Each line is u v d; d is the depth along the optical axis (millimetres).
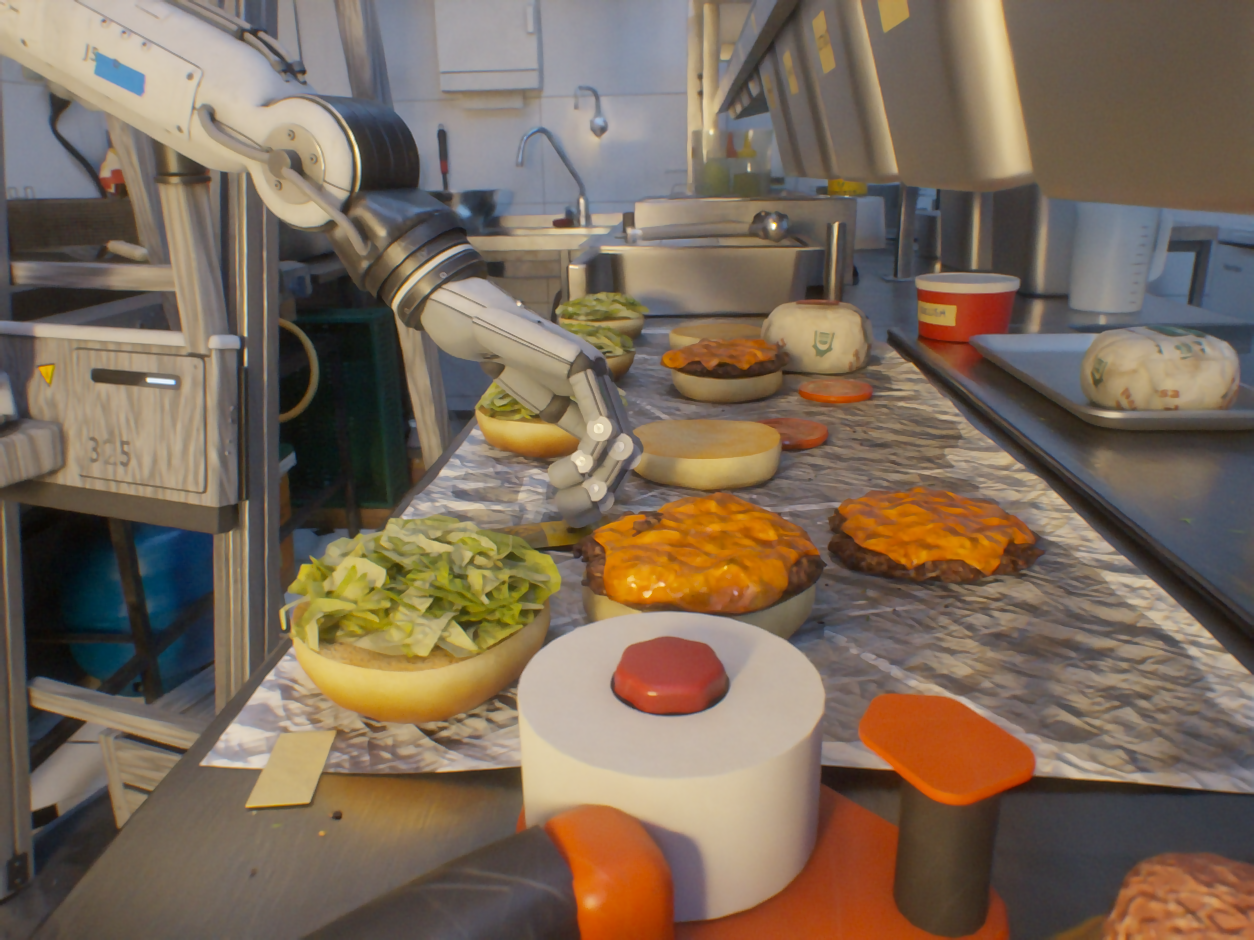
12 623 1186
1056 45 336
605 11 3119
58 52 534
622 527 457
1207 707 372
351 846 306
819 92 958
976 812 244
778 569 411
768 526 449
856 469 667
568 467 504
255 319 959
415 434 3572
